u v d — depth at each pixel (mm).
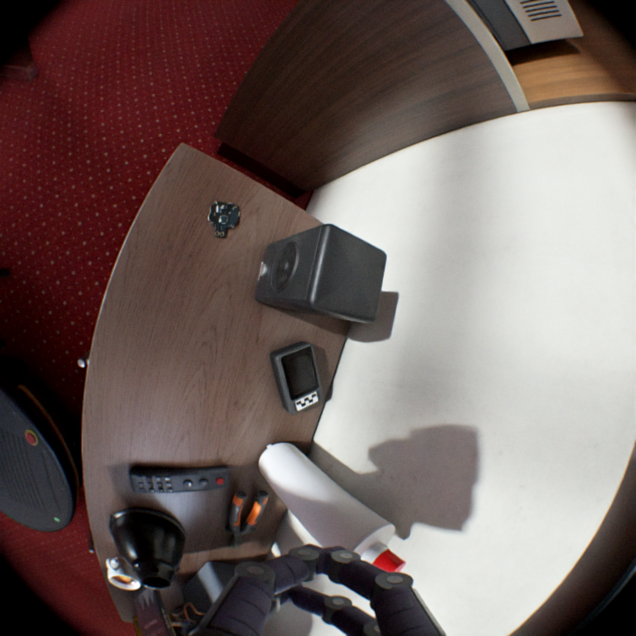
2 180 234
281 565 88
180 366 305
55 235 458
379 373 399
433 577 178
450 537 200
